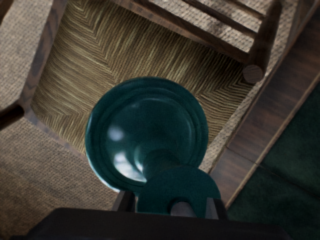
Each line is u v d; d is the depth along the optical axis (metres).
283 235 0.168
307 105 0.471
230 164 0.537
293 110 0.479
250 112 0.496
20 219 1.862
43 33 0.870
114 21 0.792
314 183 0.514
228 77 0.775
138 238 0.157
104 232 0.160
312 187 0.517
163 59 0.794
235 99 0.800
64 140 0.987
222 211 0.217
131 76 0.837
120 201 0.221
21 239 0.177
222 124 0.841
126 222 0.168
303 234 0.553
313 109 0.471
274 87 0.473
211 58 0.776
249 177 0.538
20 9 1.376
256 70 0.759
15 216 1.862
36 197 1.768
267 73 1.225
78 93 0.894
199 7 0.912
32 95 0.953
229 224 0.172
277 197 0.539
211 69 0.777
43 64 0.905
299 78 0.460
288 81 0.465
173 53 0.785
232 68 0.773
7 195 1.814
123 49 0.811
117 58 0.826
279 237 0.166
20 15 1.386
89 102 0.900
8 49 1.462
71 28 0.826
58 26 0.851
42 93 0.924
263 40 0.866
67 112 0.924
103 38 0.813
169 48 0.784
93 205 1.692
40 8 1.352
